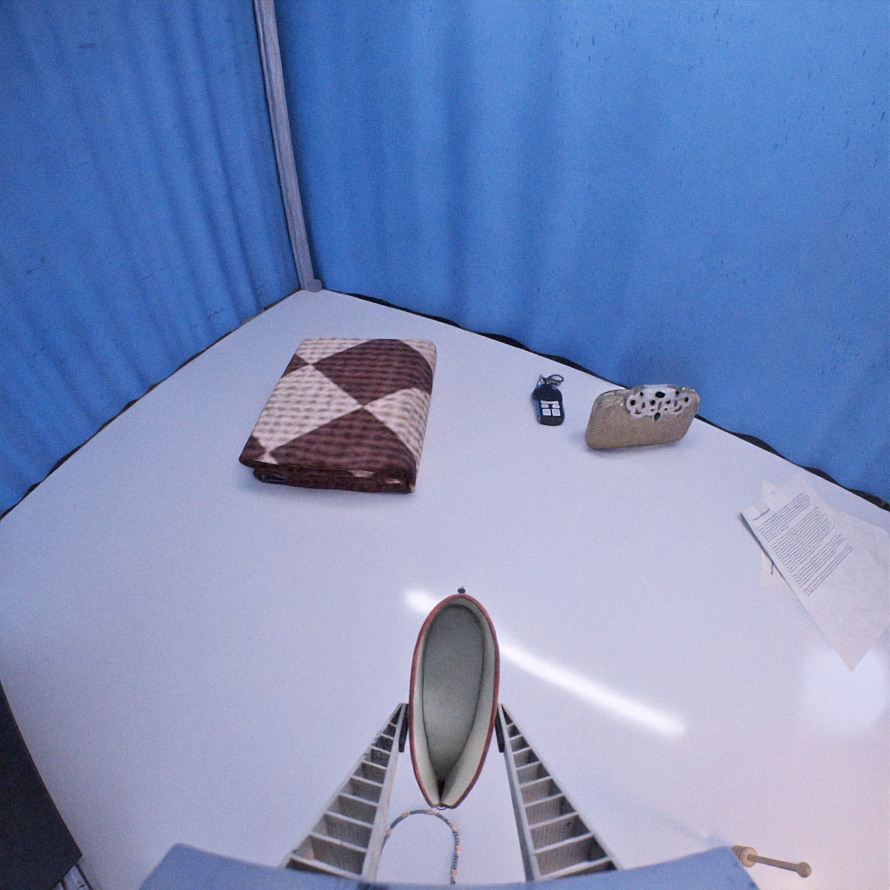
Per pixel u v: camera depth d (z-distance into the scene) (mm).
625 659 431
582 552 535
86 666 396
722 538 533
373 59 582
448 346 855
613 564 520
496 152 613
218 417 727
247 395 767
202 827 291
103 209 546
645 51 388
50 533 536
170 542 542
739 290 536
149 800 300
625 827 298
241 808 312
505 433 686
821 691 358
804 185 382
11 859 204
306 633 463
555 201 617
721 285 551
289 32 598
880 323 407
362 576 518
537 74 490
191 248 756
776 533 528
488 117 571
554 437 678
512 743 136
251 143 741
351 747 371
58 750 315
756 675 391
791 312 495
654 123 448
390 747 136
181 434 698
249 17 564
